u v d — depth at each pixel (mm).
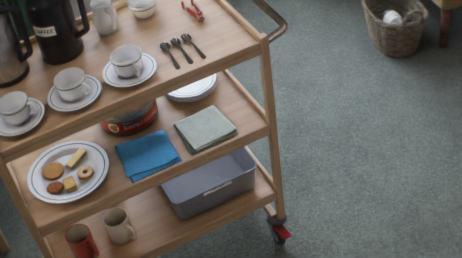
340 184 2522
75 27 1843
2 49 1743
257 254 2338
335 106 2838
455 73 2897
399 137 2659
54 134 1647
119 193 1870
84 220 2230
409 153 2589
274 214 2303
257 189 2239
